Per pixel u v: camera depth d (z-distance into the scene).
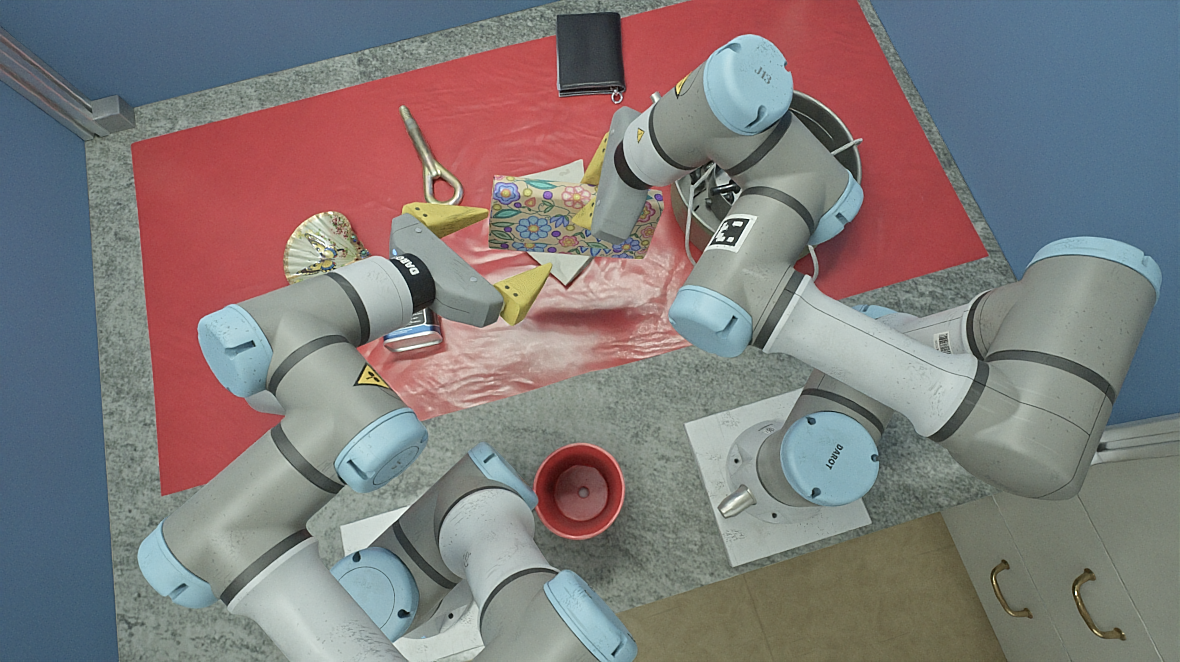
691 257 0.842
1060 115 0.721
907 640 1.407
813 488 0.584
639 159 0.504
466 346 0.845
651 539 0.771
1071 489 0.366
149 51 0.884
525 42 0.986
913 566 1.451
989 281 0.858
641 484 0.790
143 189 0.925
